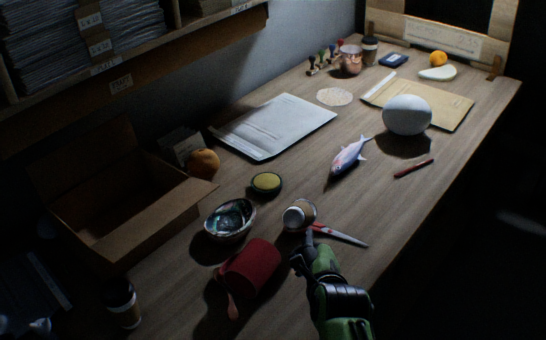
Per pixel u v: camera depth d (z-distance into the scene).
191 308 0.890
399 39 1.845
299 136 1.327
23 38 0.670
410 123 1.260
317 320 0.592
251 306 0.890
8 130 0.815
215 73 1.435
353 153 1.233
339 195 1.140
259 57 1.572
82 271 0.973
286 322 0.857
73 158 0.995
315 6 1.711
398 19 1.798
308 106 1.450
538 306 1.833
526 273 1.983
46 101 0.868
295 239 1.029
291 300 0.897
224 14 0.986
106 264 0.912
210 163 1.168
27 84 0.707
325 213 1.091
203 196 0.928
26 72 0.700
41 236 1.017
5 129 0.811
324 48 1.873
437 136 1.327
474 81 1.600
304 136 1.353
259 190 1.135
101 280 0.949
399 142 1.310
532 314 1.805
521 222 2.247
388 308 1.578
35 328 0.735
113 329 0.853
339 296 0.589
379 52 1.817
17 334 0.816
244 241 1.031
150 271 0.969
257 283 0.863
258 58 1.570
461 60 2.168
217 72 1.440
